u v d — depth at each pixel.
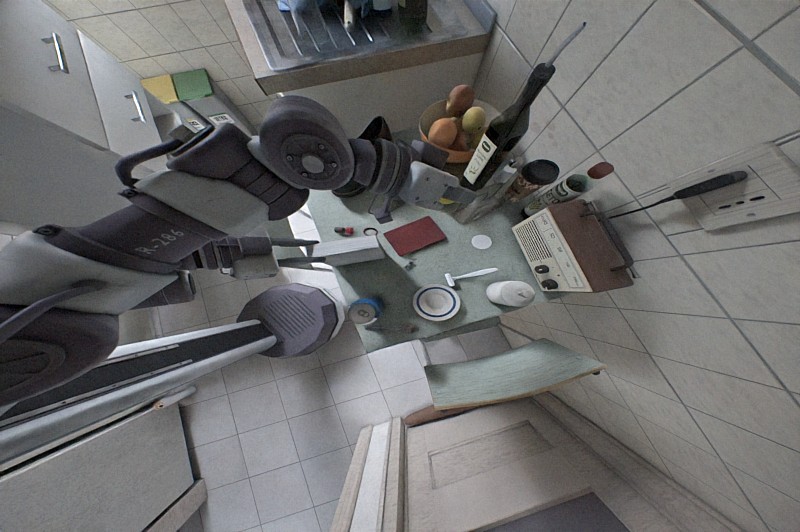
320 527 0.953
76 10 0.804
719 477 0.395
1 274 0.097
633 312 0.410
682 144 0.258
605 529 0.498
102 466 0.743
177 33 0.932
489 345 1.134
